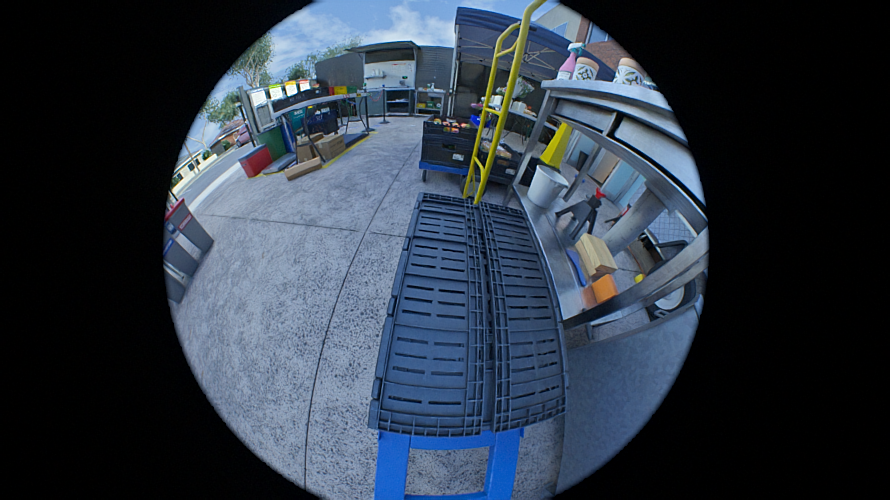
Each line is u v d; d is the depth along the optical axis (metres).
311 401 0.312
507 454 0.185
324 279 0.629
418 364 0.213
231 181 1.287
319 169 1.305
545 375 0.200
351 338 0.501
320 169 1.305
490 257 0.349
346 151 1.630
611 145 0.298
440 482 0.179
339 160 1.444
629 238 0.523
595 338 0.533
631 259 1.020
